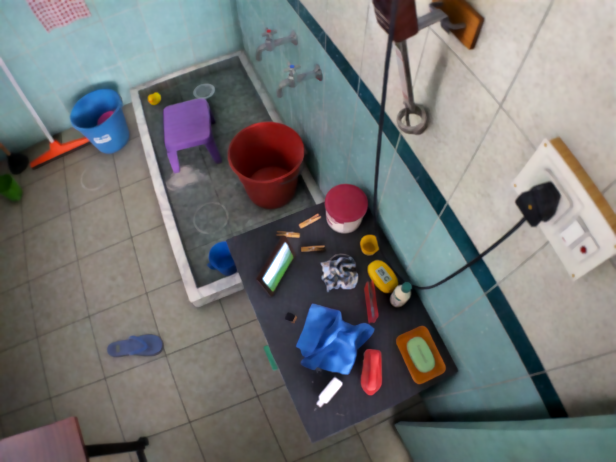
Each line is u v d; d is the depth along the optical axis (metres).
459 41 0.589
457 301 0.964
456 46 0.602
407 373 1.100
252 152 1.843
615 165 0.405
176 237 1.752
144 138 1.987
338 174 1.498
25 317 1.679
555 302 0.605
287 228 1.289
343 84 1.113
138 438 1.478
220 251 1.727
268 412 1.543
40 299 1.720
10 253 1.819
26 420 1.476
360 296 1.197
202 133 1.841
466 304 0.923
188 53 2.131
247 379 1.598
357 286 1.210
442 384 1.271
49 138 1.942
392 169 1.039
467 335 0.973
